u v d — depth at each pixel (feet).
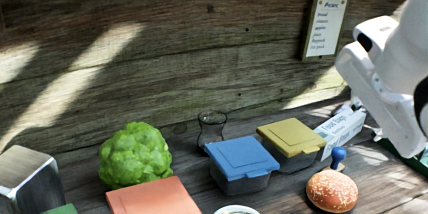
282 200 2.473
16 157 2.030
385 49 1.539
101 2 2.207
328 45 3.086
